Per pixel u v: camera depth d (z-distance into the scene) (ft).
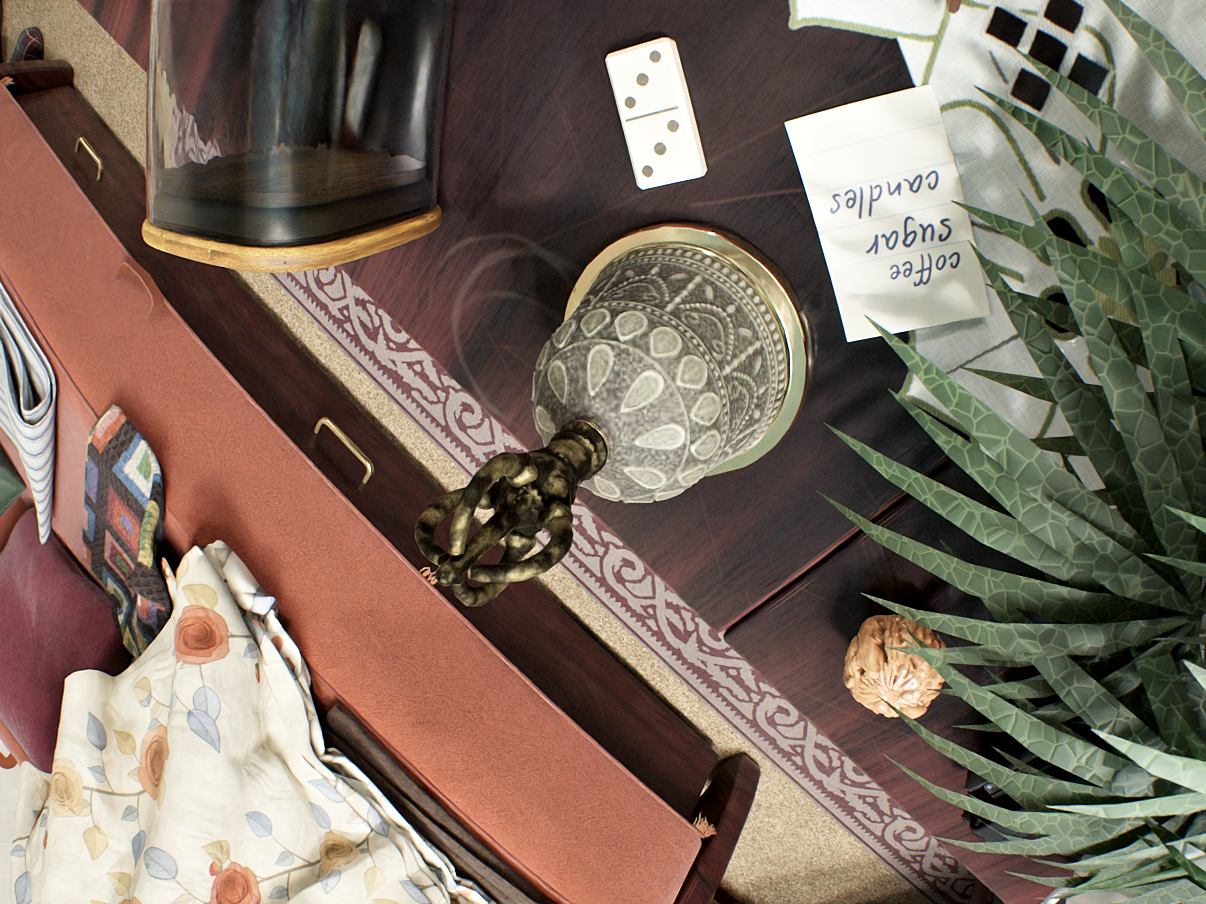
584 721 3.587
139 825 2.131
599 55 0.794
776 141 0.757
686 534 1.040
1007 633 0.559
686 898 3.116
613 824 3.172
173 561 2.973
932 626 0.632
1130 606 0.486
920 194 0.707
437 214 0.906
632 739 3.676
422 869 2.561
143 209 3.834
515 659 3.586
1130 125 0.409
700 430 0.714
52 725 3.192
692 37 0.741
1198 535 0.437
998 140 0.647
